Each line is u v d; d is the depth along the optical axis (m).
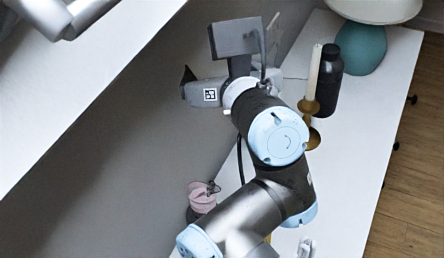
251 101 0.539
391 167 2.041
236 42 0.596
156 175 0.841
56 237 0.605
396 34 1.493
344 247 0.983
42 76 0.341
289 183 0.540
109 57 0.379
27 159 0.314
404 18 1.146
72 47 0.363
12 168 0.306
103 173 0.667
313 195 0.569
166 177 0.887
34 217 0.550
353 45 1.276
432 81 2.422
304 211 0.562
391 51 1.434
